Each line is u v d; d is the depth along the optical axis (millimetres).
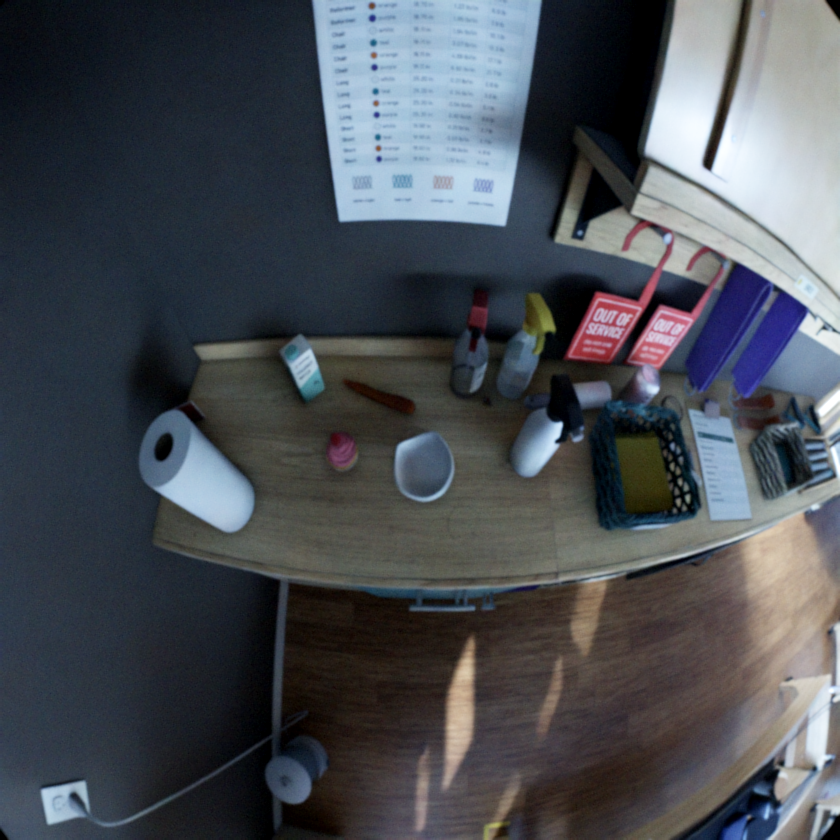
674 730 897
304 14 224
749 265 249
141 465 366
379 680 1150
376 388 699
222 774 573
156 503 564
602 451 563
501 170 400
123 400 467
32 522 232
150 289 520
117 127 261
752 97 121
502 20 230
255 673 931
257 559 535
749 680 892
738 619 1092
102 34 129
